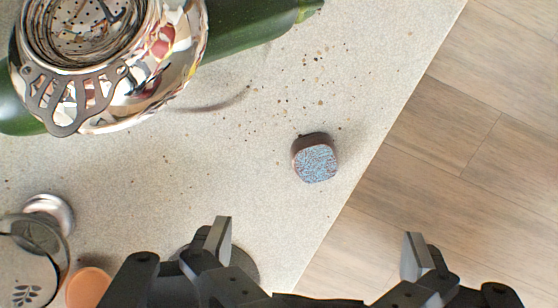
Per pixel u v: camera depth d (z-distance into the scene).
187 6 0.312
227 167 0.396
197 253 0.221
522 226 1.475
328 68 0.370
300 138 0.384
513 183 1.427
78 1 0.317
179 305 0.221
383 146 1.386
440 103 1.345
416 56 0.367
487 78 1.322
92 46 0.311
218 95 0.376
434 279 0.216
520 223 1.472
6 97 0.323
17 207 0.407
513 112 1.355
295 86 0.374
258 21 0.321
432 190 1.433
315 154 0.373
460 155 1.397
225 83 0.373
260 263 0.427
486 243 1.494
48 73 0.289
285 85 0.374
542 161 1.405
